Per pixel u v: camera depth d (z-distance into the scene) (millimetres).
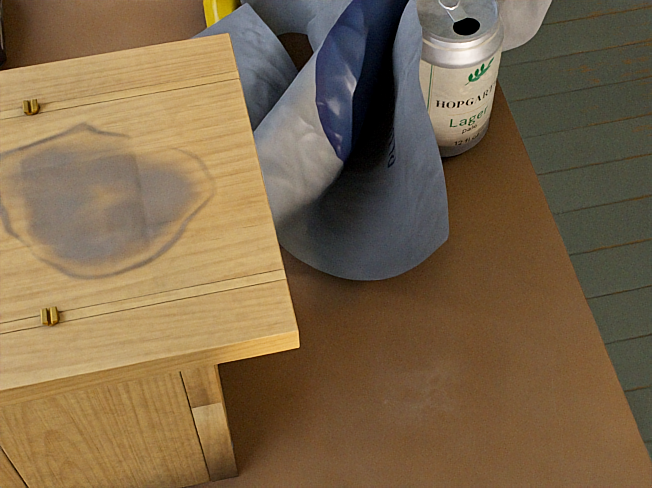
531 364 695
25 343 475
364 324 712
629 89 1967
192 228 506
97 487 625
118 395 538
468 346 702
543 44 2029
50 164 527
